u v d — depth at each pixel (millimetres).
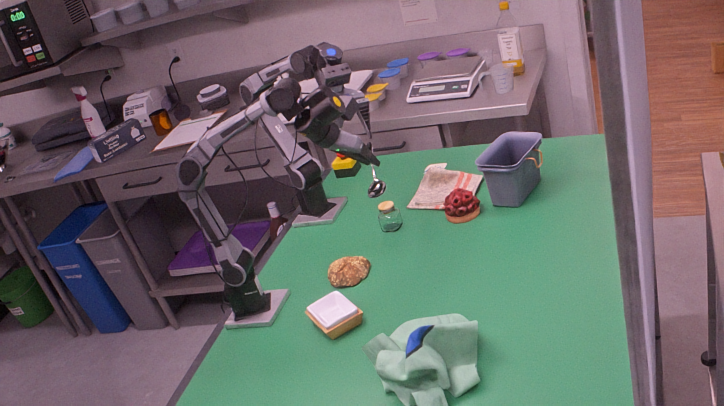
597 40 844
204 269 3025
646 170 1494
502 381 1438
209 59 2867
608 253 1747
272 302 1718
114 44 2631
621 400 1365
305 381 1499
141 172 2572
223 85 2929
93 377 2967
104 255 2879
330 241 1944
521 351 1502
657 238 3305
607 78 882
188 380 1549
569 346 1499
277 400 1462
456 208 1916
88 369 3019
